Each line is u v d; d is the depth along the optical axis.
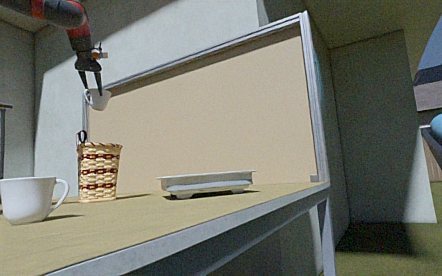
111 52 2.233
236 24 1.613
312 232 1.956
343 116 3.882
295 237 1.613
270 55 1.435
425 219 3.302
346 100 3.874
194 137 1.652
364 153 3.711
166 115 1.779
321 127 1.242
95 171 1.013
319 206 1.205
